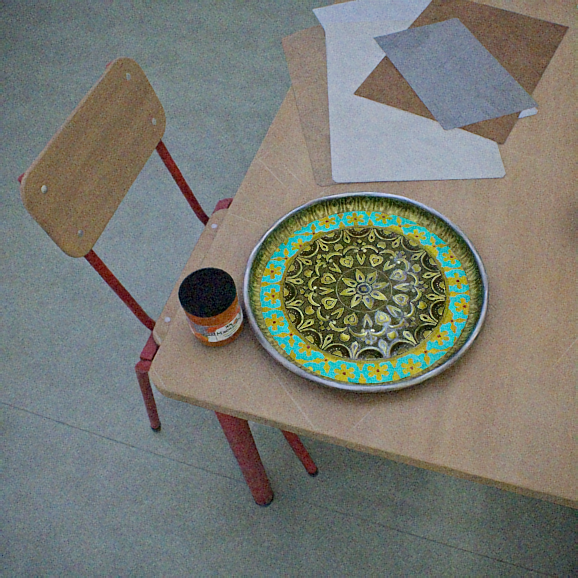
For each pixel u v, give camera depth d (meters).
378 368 0.693
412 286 0.754
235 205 0.849
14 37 2.300
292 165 0.887
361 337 0.717
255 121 1.919
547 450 0.628
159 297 1.554
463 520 1.202
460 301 0.737
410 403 0.667
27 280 1.611
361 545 1.187
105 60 2.165
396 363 0.695
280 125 0.939
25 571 1.191
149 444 1.331
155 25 2.275
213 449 1.317
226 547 1.199
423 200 0.834
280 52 2.124
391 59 1.009
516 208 0.817
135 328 1.505
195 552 1.197
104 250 1.654
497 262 0.768
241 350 0.717
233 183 1.769
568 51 1.010
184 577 1.171
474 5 1.100
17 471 1.311
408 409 0.664
